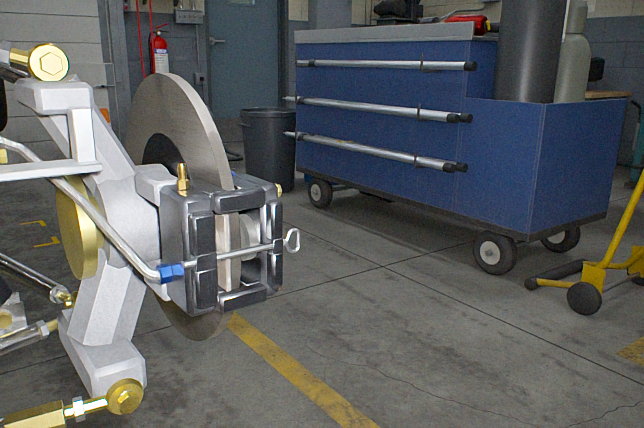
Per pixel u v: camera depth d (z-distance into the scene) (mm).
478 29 2267
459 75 2199
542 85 2013
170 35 4832
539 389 1491
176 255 404
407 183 2540
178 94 451
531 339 1756
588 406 1420
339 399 1435
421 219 3042
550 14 1941
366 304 1989
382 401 1430
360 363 1606
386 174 2648
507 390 1484
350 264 2370
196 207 385
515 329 1819
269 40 5561
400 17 5695
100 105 4423
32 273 650
